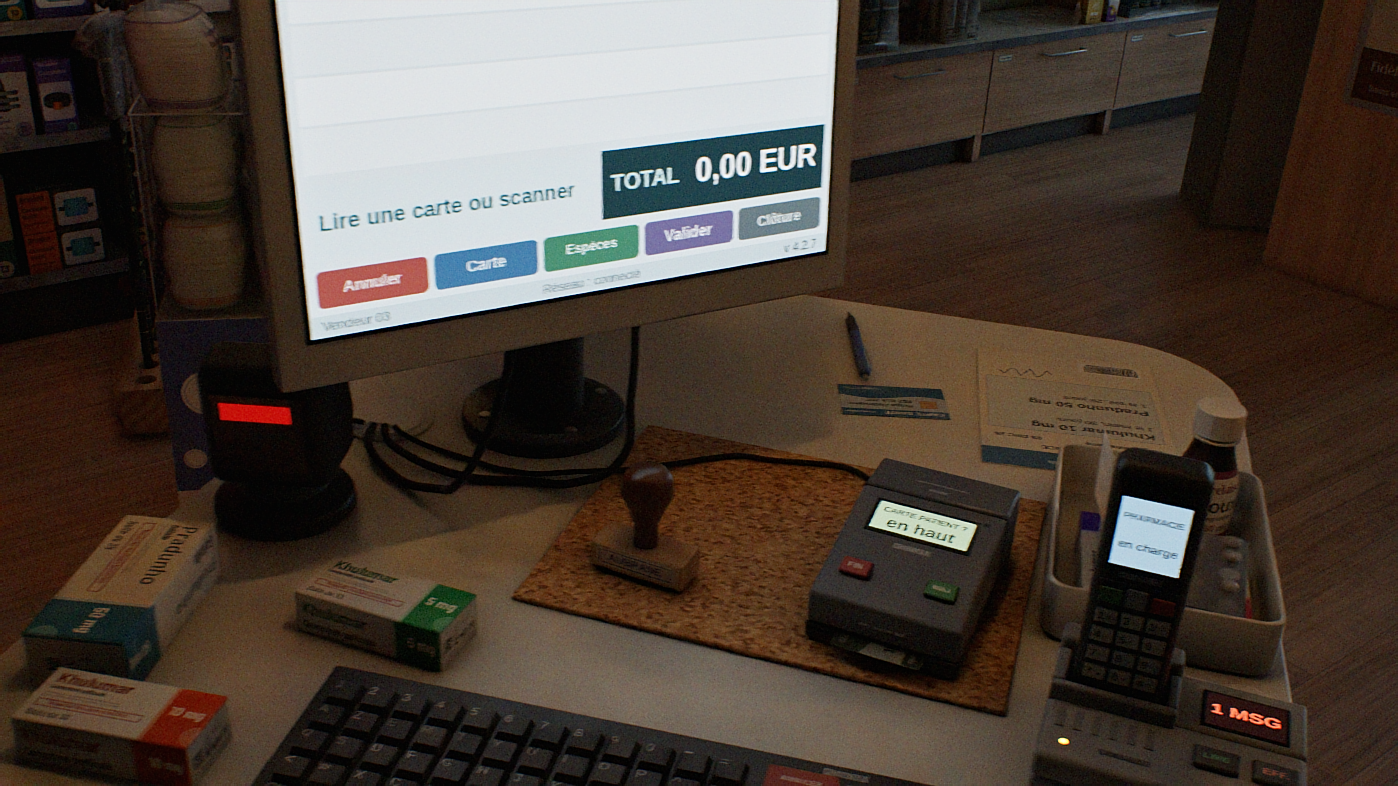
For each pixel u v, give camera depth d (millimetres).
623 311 879
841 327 1255
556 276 845
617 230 856
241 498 912
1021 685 803
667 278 887
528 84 793
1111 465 885
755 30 857
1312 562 2851
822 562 902
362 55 739
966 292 4098
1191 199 4885
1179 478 675
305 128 737
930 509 861
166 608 791
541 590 859
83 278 3529
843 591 810
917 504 865
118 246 3675
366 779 684
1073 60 5399
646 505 842
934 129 5069
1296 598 2730
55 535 2733
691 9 830
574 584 867
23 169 3624
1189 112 6112
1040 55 5269
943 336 1248
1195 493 673
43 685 721
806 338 1230
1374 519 3018
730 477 995
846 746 749
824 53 889
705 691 785
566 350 1019
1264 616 852
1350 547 2910
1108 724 722
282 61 719
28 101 3314
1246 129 4563
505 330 841
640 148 844
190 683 771
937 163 5238
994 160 5328
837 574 821
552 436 1019
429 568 882
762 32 860
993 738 760
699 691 785
